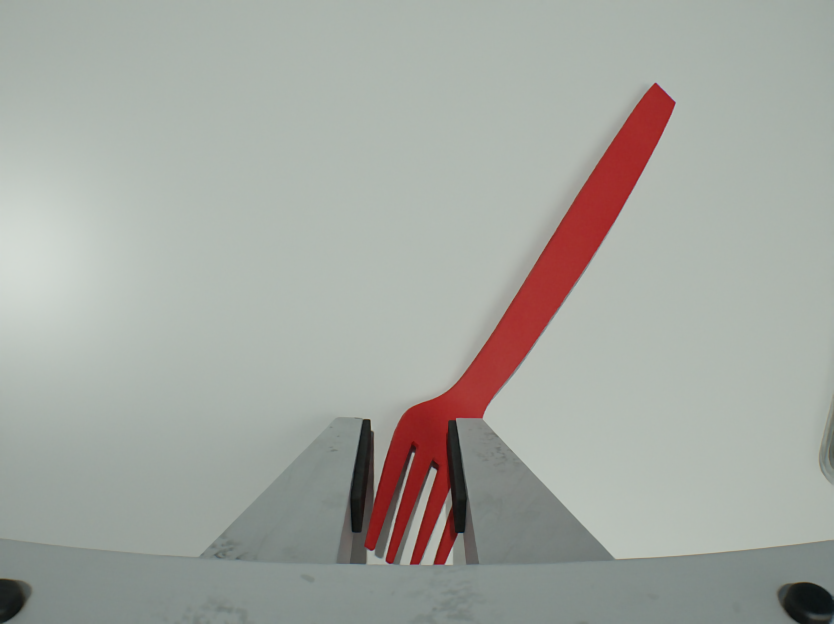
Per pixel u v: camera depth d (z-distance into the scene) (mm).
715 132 228
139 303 140
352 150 168
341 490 111
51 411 127
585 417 176
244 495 139
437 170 177
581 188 189
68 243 136
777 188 235
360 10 180
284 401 147
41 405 127
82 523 125
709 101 231
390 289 163
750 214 225
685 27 237
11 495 120
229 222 152
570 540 97
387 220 167
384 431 154
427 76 183
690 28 239
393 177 171
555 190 191
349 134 169
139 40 153
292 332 151
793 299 224
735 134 233
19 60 140
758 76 250
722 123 231
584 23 214
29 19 143
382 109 175
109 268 139
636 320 191
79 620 55
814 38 282
